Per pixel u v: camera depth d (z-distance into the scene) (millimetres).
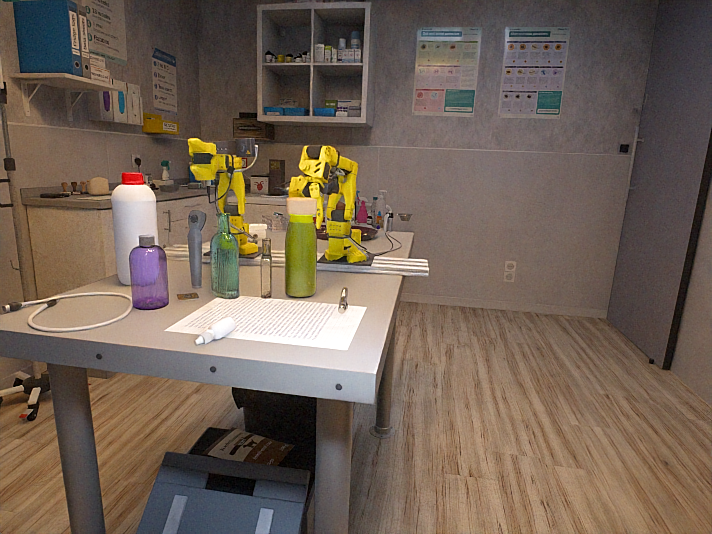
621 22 3064
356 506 1502
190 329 725
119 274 946
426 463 1733
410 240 1640
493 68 3265
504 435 1932
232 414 2014
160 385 2240
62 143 2340
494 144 3378
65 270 2178
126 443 1779
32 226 2155
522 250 3509
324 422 717
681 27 2653
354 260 1125
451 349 2817
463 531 1413
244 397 1609
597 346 2947
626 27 3065
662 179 2766
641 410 2169
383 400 1868
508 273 3557
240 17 3488
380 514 1471
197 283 947
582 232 3404
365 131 3518
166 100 3227
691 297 2467
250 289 959
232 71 3591
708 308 2309
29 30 2011
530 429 1983
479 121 3361
